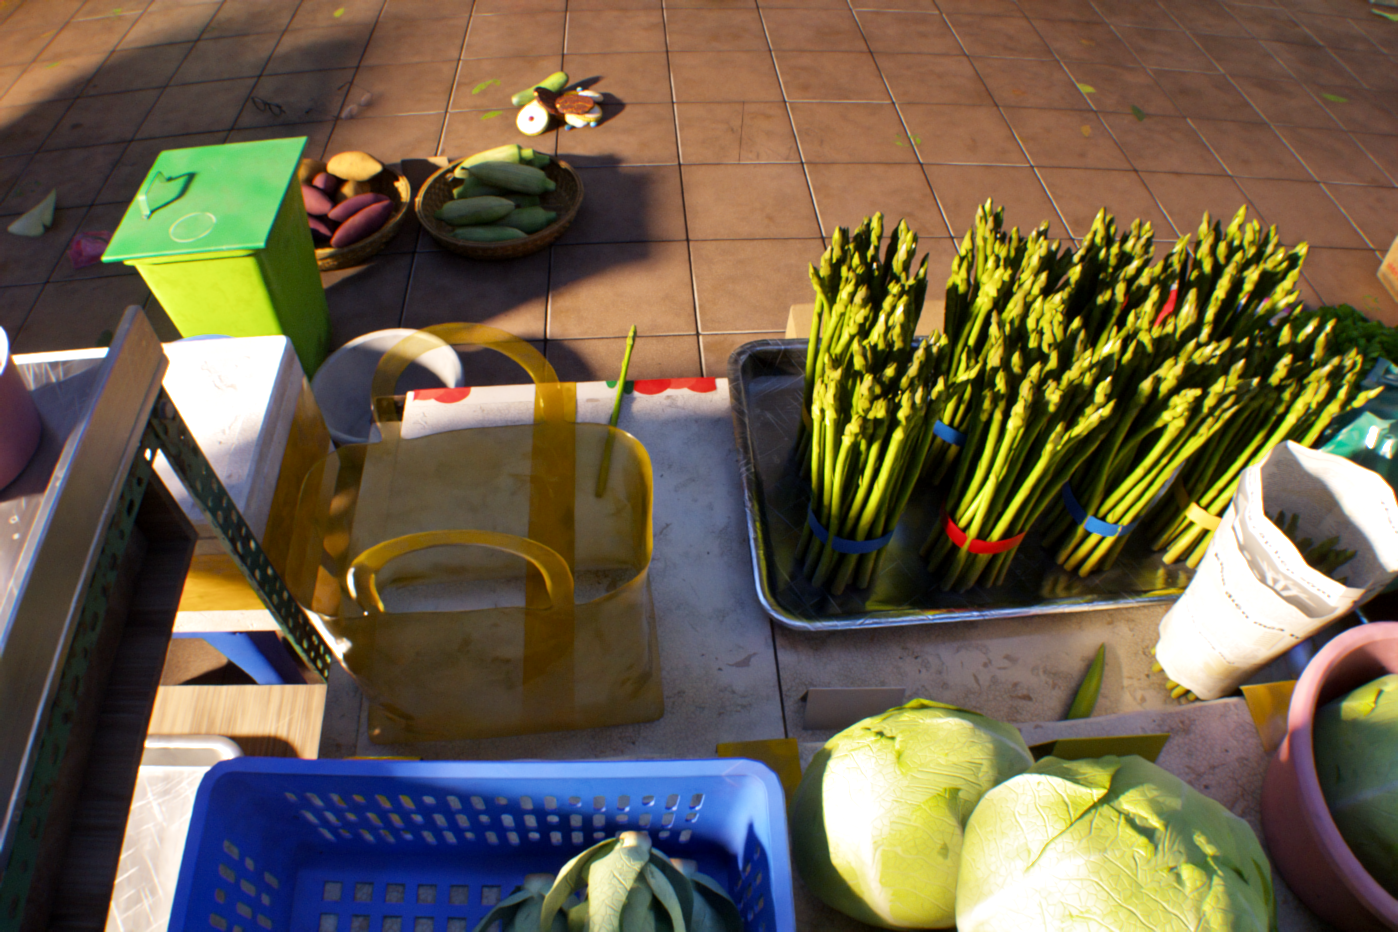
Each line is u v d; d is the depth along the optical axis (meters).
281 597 0.921
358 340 1.572
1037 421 0.733
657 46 2.557
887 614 0.888
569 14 2.686
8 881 0.455
